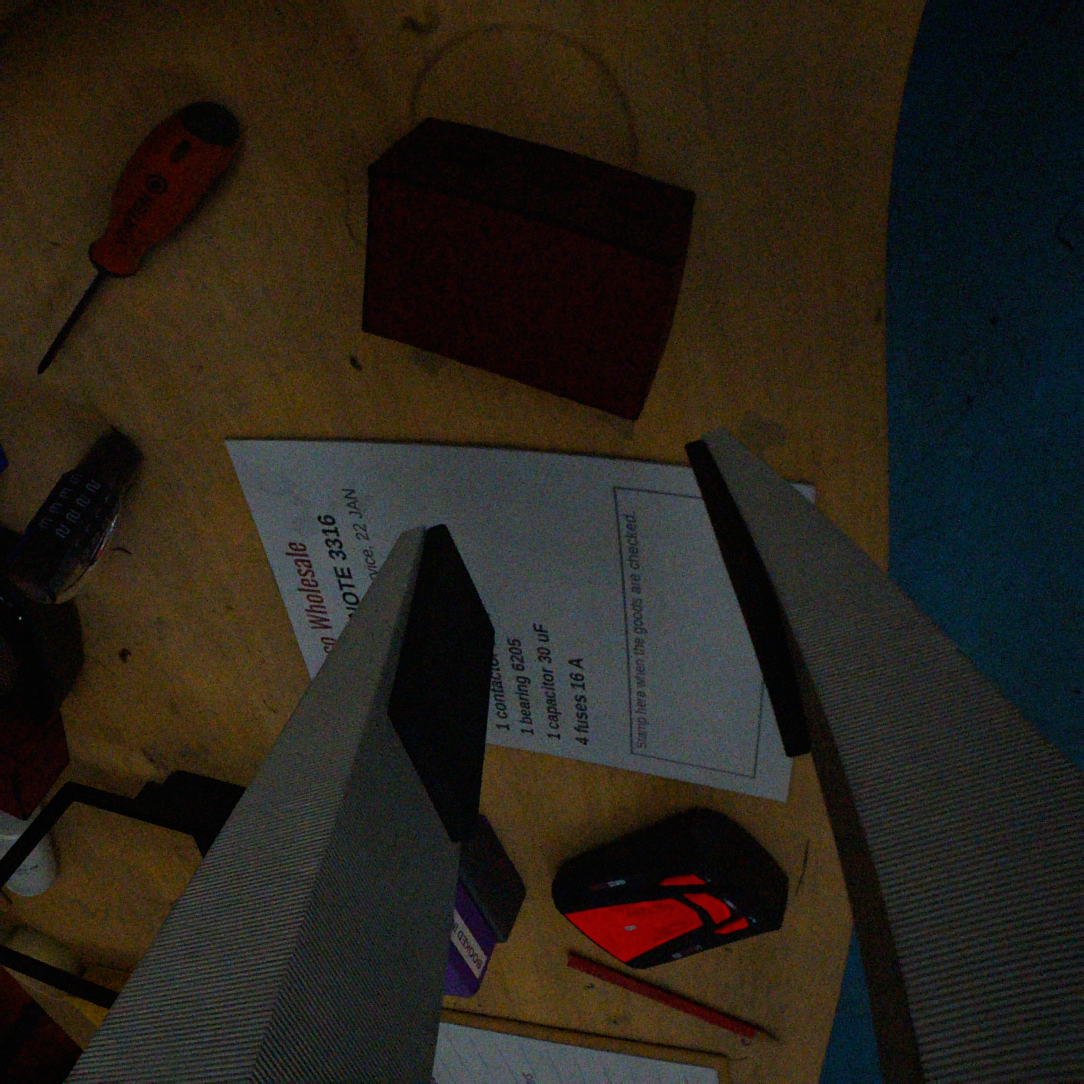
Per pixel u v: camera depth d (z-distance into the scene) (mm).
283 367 330
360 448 340
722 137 191
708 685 338
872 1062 1805
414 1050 62
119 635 509
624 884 424
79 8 240
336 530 378
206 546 425
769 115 181
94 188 300
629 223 193
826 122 177
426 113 227
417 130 221
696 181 203
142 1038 53
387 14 206
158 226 279
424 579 85
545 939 530
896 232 743
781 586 54
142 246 293
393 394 317
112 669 537
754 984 460
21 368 390
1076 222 680
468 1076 711
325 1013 53
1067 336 734
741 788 366
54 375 385
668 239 190
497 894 480
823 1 163
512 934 543
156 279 323
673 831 394
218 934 57
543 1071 644
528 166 209
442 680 78
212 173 258
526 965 561
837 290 204
